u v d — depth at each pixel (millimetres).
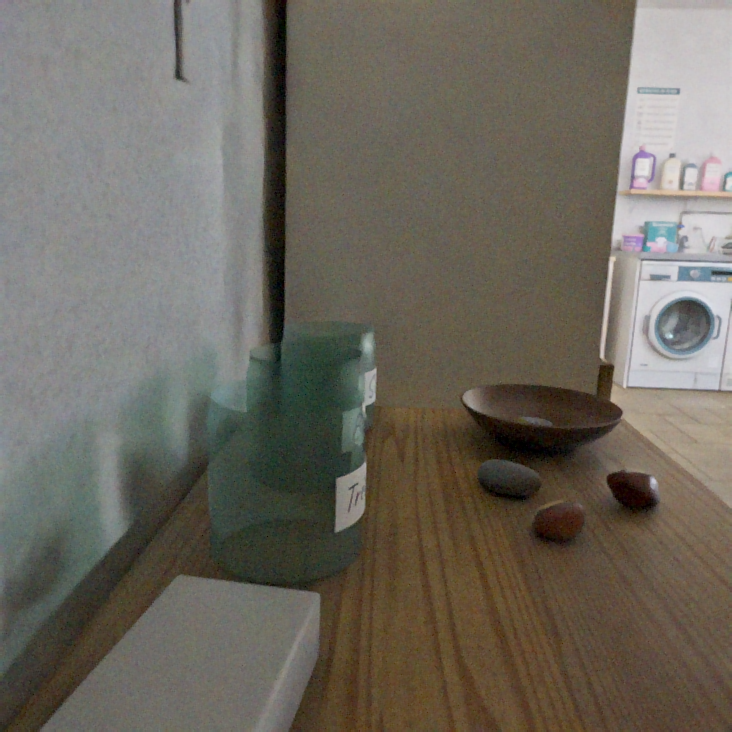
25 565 263
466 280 756
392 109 721
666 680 250
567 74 707
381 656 259
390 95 719
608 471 469
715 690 245
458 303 762
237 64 581
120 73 336
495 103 716
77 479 306
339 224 749
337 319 771
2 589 248
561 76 708
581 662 259
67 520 297
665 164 4485
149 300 389
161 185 402
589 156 723
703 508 410
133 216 360
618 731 224
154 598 294
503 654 262
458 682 245
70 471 298
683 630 282
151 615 234
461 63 709
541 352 769
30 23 252
